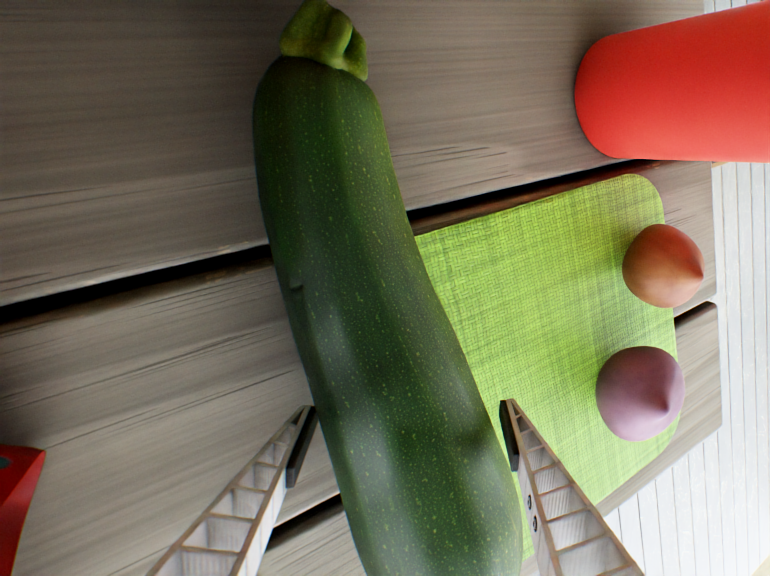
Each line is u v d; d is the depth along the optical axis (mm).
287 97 135
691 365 315
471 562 155
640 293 245
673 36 191
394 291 148
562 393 249
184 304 151
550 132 224
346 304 142
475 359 215
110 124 136
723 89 171
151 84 140
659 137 203
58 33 128
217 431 161
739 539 2212
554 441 250
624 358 249
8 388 131
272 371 169
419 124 188
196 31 144
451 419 156
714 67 172
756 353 2078
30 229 129
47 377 135
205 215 152
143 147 141
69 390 138
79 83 131
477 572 156
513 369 228
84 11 130
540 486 148
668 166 276
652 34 202
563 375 248
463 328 210
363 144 144
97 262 138
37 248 131
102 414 143
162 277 156
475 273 209
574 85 229
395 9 177
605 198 248
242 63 152
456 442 156
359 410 146
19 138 126
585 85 222
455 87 194
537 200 224
